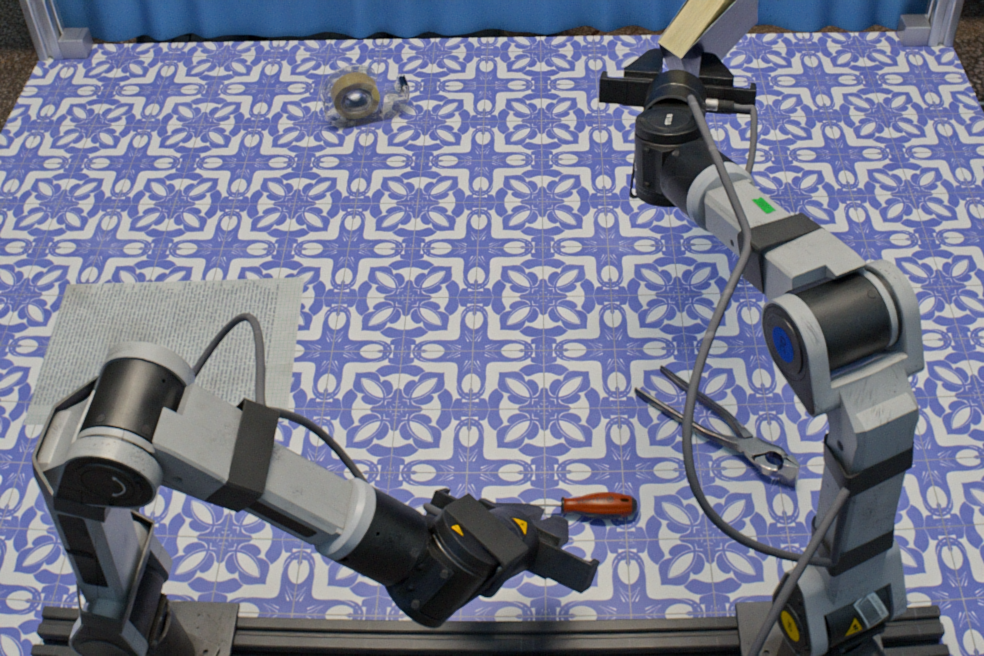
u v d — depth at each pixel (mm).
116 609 844
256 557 1104
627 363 1286
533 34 2973
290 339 1323
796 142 1570
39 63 1755
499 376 1277
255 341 841
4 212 1496
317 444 1209
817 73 1688
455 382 1271
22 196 1520
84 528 775
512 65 1721
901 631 992
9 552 1103
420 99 1664
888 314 765
